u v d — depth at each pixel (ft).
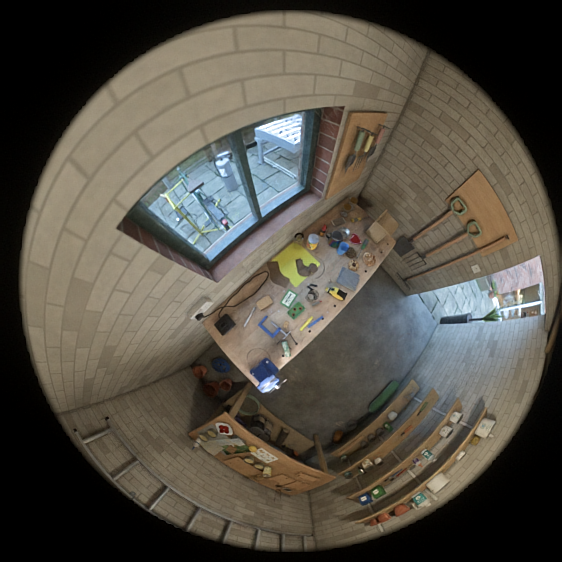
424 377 4.317
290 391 5.382
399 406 3.898
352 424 4.902
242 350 3.078
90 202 0.278
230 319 3.104
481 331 2.793
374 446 3.137
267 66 0.307
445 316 5.726
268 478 2.060
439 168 1.813
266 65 0.296
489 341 2.126
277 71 0.375
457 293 6.322
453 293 6.322
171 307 1.835
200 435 2.375
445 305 6.162
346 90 0.724
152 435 1.463
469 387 1.898
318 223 3.744
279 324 3.216
